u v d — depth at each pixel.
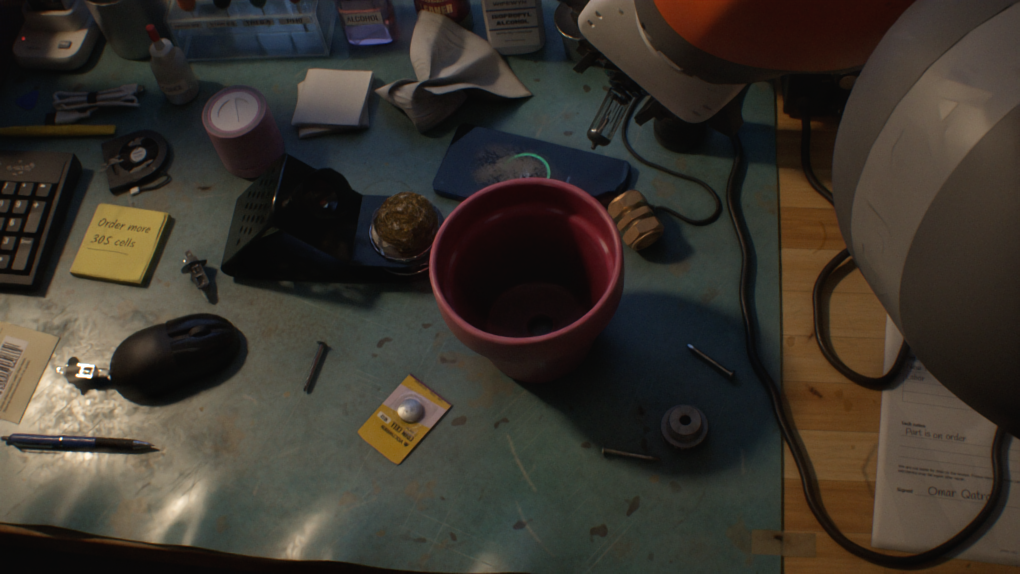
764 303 0.957
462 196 1.029
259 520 0.914
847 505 0.870
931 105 0.320
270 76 1.134
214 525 0.911
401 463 0.924
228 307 1.012
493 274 0.953
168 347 0.960
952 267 0.307
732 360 0.936
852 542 0.849
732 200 0.999
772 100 1.055
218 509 0.919
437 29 1.085
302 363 0.977
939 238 0.311
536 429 0.926
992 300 0.296
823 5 0.432
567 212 0.907
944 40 0.325
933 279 0.315
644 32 0.622
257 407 0.962
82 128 1.118
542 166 1.035
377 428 0.940
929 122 0.319
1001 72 0.306
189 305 1.017
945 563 0.839
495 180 1.033
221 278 1.027
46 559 1.771
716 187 1.016
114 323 1.017
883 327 0.937
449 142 1.071
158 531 0.917
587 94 1.080
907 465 0.879
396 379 0.961
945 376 0.332
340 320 0.993
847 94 1.011
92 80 1.161
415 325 0.983
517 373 0.917
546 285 0.973
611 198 1.012
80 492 0.937
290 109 1.111
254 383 0.973
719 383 0.927
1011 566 0.831
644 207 0.974
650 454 0.905
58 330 1.020
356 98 1.092
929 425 0.892
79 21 1.161
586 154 1.037
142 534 0.918
